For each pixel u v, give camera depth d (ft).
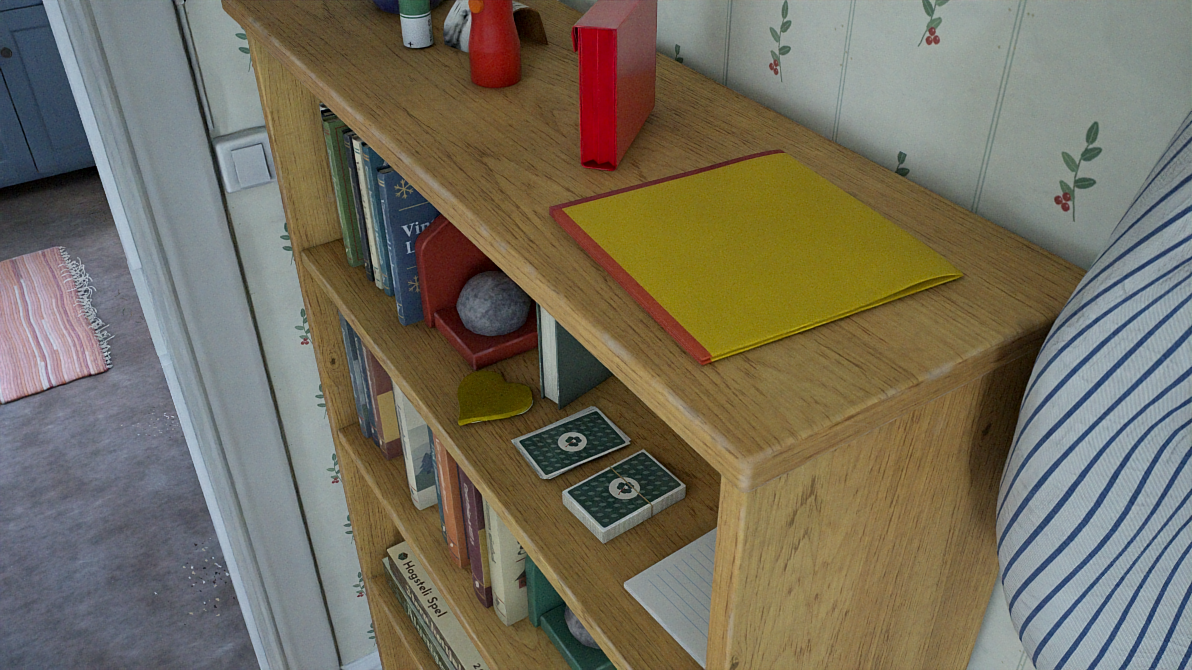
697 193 2.181
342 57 2.915
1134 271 1.366
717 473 2.923
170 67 3.685
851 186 2.238
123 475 7.795
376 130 2.513
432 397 3.219
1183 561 1.728
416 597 4.618
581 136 2.282
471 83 2.745
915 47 2.211
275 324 4.509
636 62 2.322
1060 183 2.014
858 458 1.794
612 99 2.213
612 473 2.859
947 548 2.198
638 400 3.194
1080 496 1.627
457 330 3.400
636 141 2.438
